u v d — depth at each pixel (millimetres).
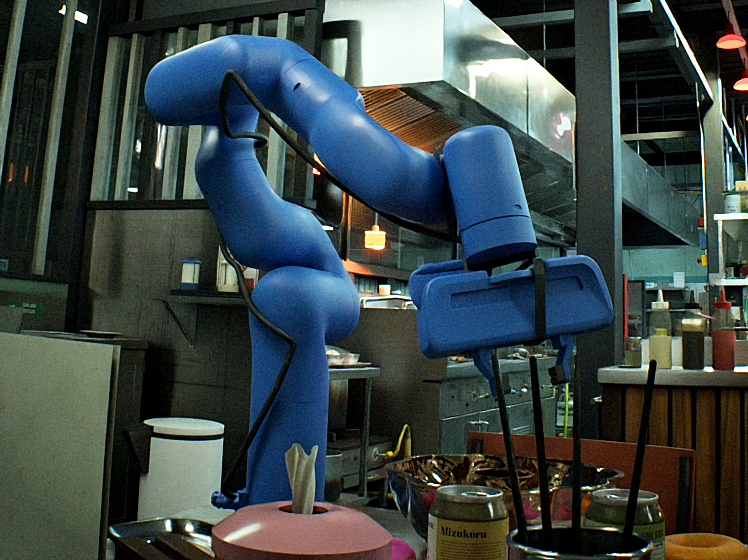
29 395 724
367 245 6331
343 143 963
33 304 3853
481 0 7437
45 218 4028
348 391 5046
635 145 12753
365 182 938
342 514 587
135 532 946
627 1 7296
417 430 4809
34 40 8488
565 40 7675
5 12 8005
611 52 3369
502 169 932
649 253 13242
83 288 4118
